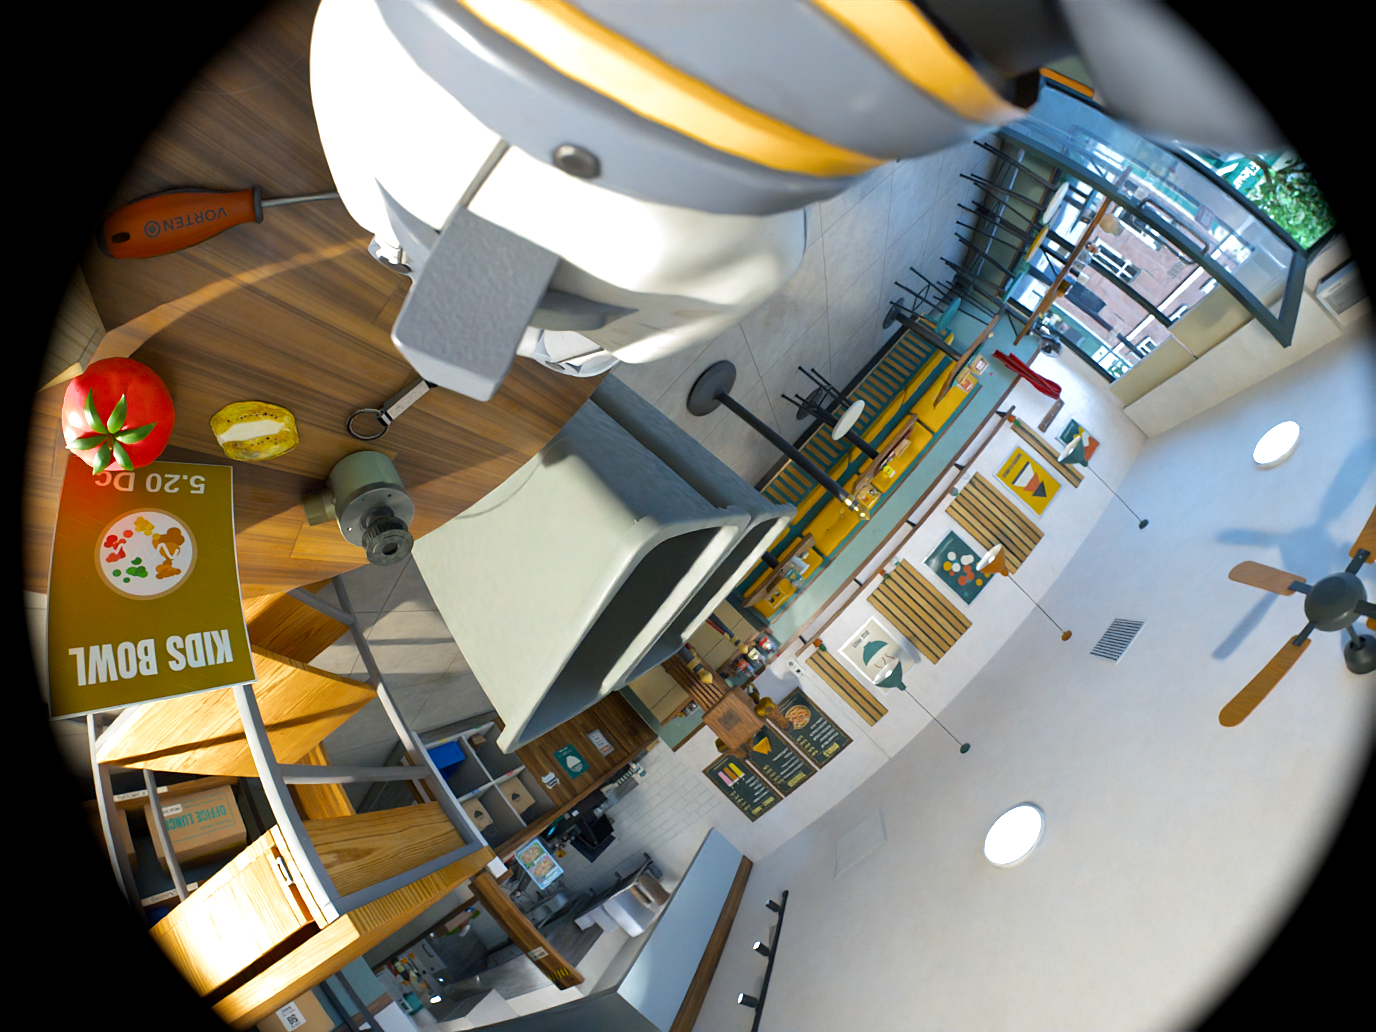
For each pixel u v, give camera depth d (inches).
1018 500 128.85
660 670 139.39
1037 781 62.38
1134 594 74.16
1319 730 17.32
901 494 141.85
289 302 5.45
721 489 27.73
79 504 2.75
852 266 77.76
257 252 4.30
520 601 19.64
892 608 137.13
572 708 27.62
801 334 85.17
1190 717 39.04
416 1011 99.00
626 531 16.58
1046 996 25.06
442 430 11.07
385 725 67.65
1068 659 83.75
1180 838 27.43
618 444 21.71
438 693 76.88
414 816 23.47
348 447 8.82
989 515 130.80
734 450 105.29
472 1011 101.09
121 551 3.40
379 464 9.31
